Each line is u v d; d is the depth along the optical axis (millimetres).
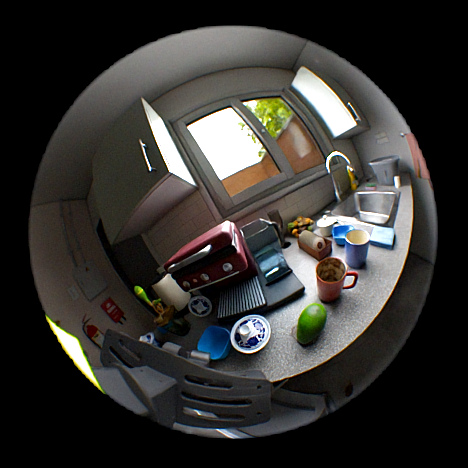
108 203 242
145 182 239
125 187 235
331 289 132
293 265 354
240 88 314
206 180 590
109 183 219
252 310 236
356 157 411
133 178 230
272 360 100
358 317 61
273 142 501
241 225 599
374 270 92
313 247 310
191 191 519
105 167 191
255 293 287
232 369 104
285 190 520
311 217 585
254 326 159
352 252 153
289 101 369
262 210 579
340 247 250
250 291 305
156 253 634
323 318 97
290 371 59
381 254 91
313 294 200
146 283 857
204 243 186
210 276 204
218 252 196
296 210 578
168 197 396
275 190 609
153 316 899
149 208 350
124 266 810
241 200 604
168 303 349
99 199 229
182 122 436
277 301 232
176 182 324
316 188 538
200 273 202
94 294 307
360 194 365
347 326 67
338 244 268
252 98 406
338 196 469
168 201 437
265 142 511
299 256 374
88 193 445
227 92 333
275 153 524
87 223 477
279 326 177
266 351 128
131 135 173
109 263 685
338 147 420
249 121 457
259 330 147
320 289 161
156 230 597
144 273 819
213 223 593
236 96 383
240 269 200
